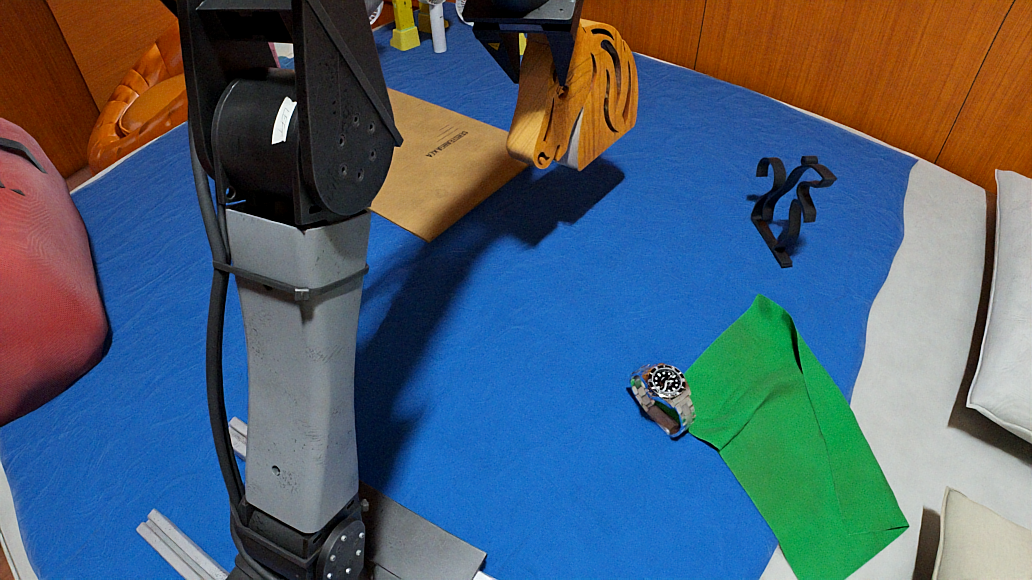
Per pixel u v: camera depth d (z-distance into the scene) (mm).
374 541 454
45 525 476
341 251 264
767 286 700
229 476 329
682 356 628
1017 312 531
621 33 1287
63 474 520
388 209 819
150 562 462
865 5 887
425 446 558
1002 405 478
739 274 716
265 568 344
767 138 953
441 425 575
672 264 732
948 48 827
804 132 971
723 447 545
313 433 291
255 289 266
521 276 722
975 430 540
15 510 485
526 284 712
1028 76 756
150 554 468
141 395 599
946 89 873
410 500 518
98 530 479
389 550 449
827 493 507
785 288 697
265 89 225
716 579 454
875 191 845
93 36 1827
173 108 1370
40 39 1736
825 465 524
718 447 537
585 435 563
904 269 724
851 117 1046
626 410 582
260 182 237
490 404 592
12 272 488
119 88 1794
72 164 2085
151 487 518
